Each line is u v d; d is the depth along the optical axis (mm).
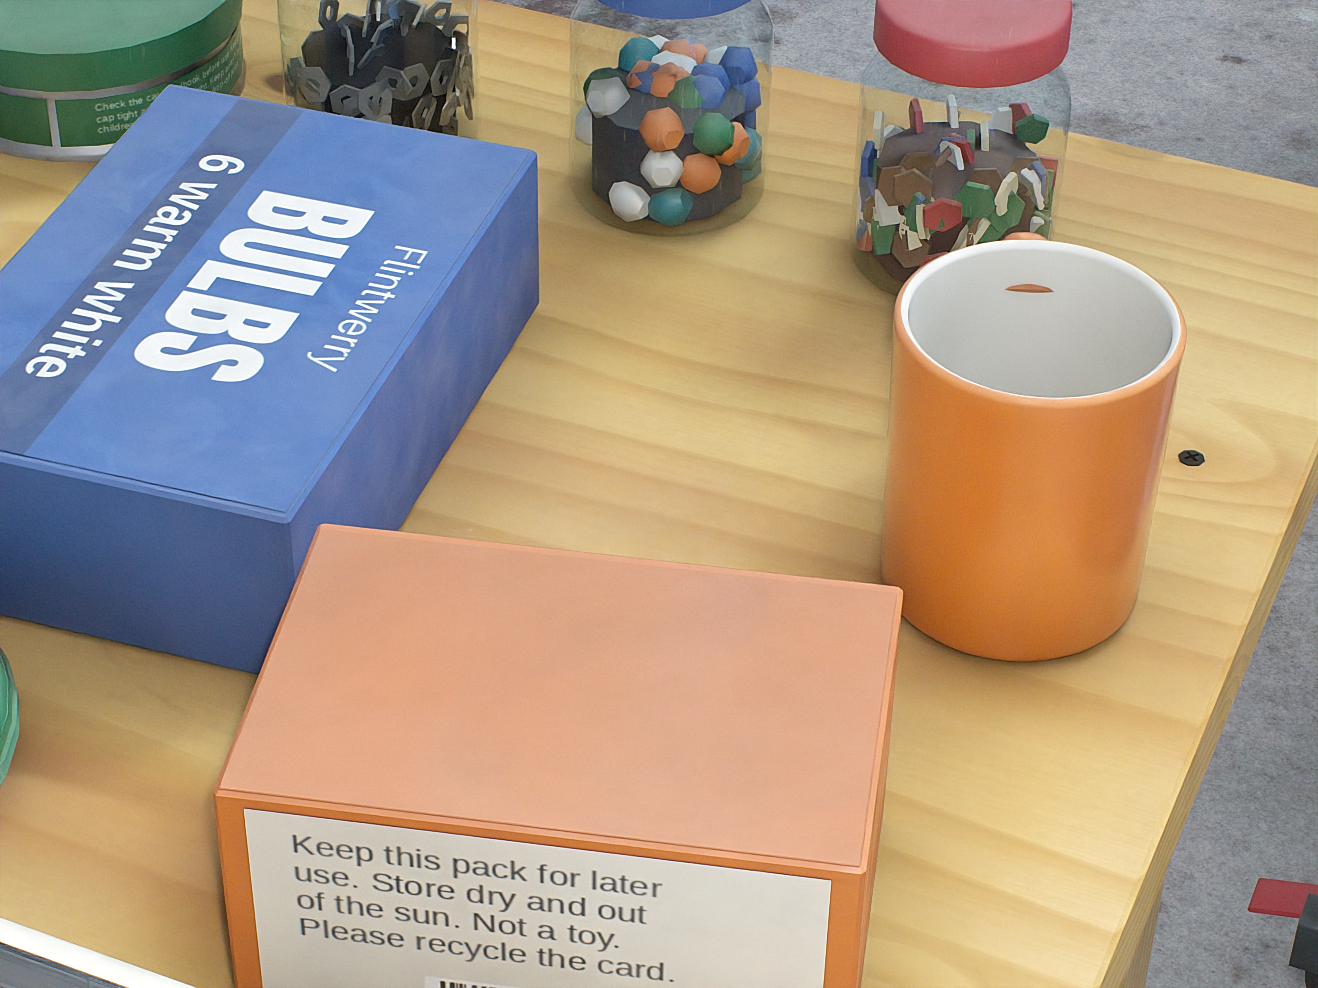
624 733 657
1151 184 1003
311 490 762
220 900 724
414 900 652
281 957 672
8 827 744
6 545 789
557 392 900
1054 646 794
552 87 1050
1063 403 738
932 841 745
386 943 663
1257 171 2639
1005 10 894
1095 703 788
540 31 1083
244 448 773
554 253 962
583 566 705
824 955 642
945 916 724
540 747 653
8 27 986
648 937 648
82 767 762
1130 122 2706
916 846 743
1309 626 2129
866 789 644
